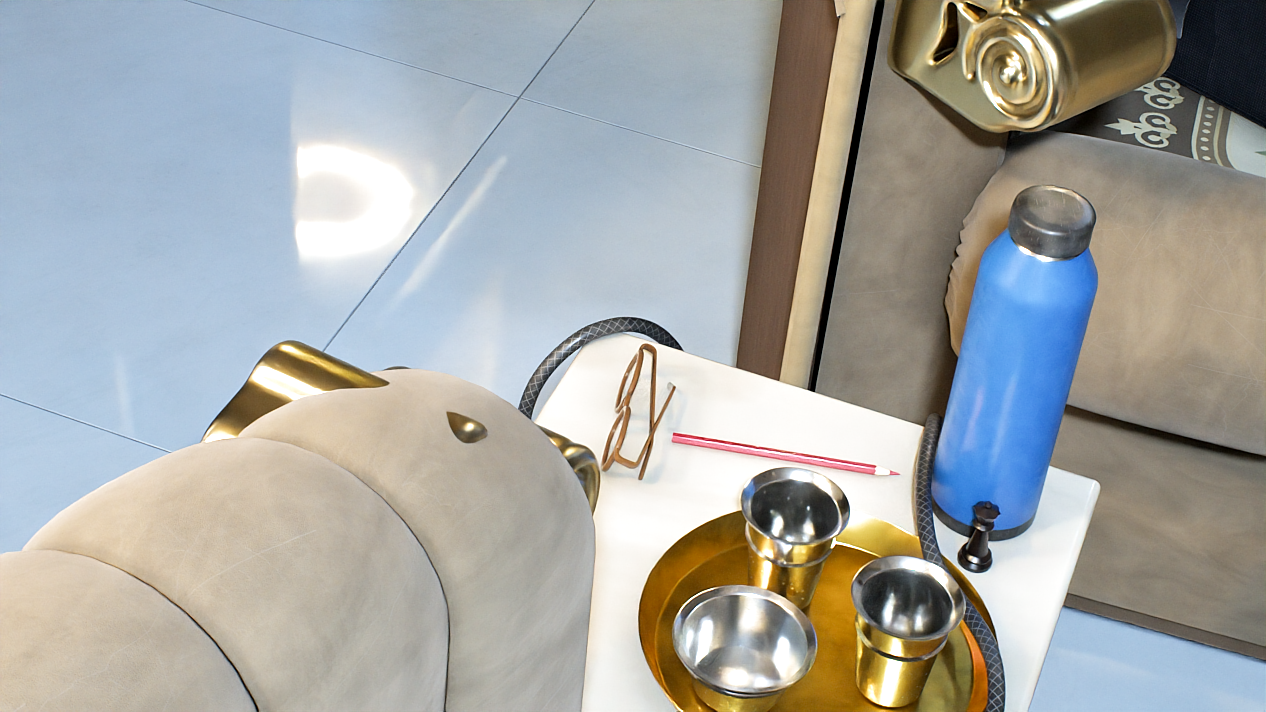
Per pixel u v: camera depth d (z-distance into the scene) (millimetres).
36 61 3075
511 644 1183
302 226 2855
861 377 2018
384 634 1048
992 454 1672
